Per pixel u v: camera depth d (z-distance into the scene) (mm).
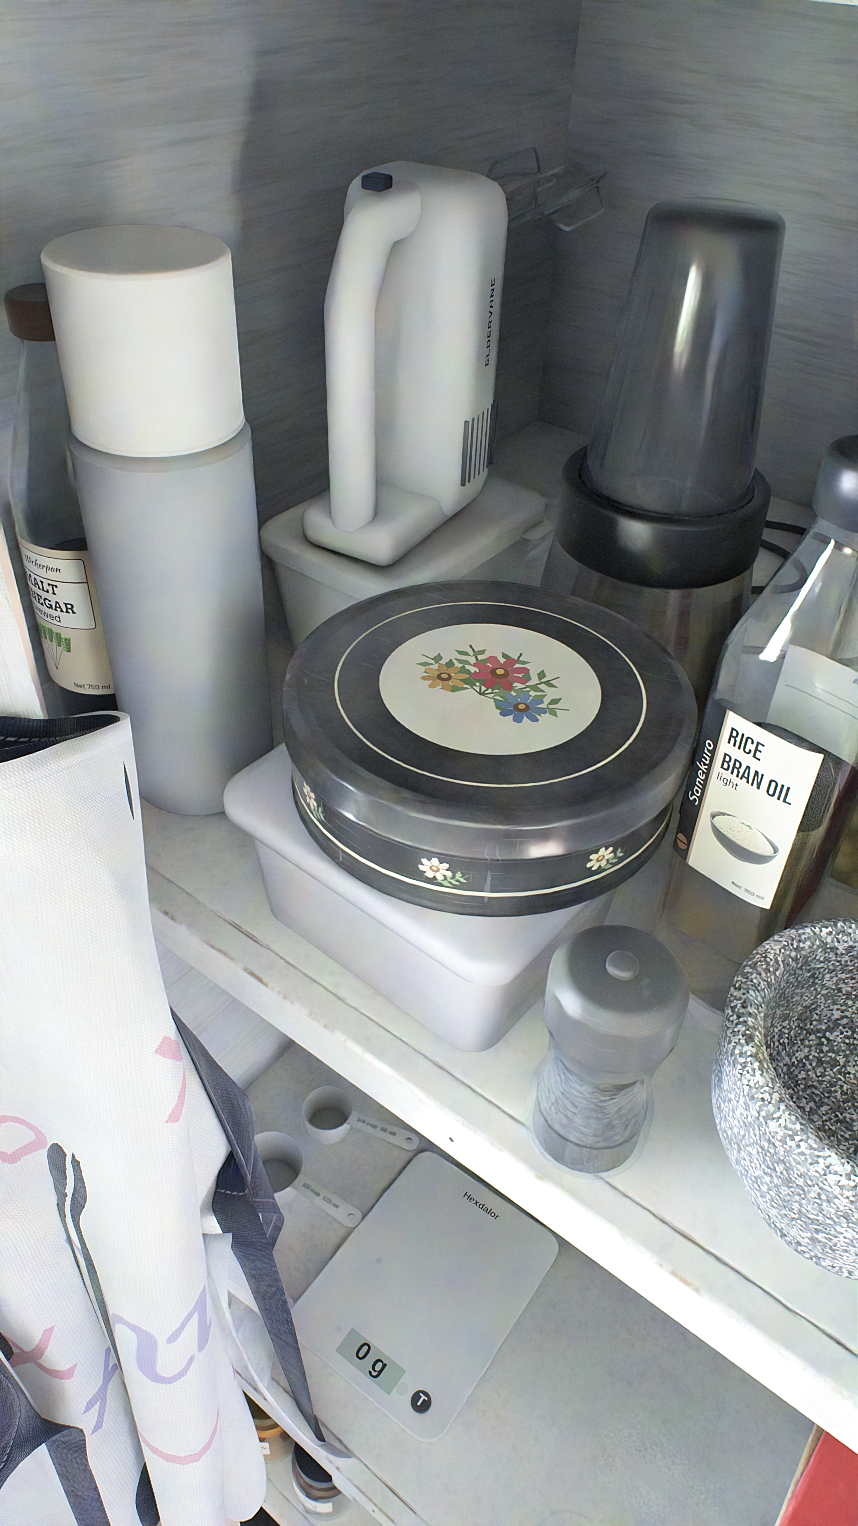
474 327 585
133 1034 454
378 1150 1119
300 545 640
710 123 833
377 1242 1027
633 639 509
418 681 477
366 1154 1115
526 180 705
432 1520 874
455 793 421
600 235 931
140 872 459
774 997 434
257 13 621
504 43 797
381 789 419
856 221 804
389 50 712
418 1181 1075
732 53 801
